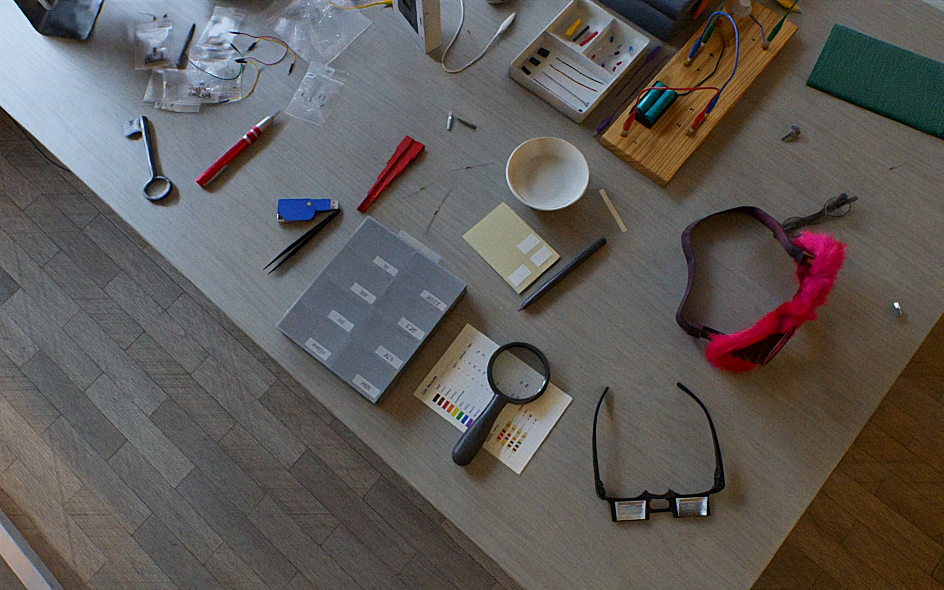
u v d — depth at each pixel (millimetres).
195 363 1485
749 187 734
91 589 1353
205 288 728
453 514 646
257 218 750
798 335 682
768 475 643
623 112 752
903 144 741
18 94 817
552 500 646
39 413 1468
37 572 1235
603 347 688
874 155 739
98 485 1415
